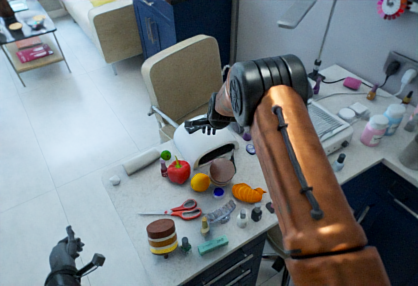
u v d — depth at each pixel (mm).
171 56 1597
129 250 1788
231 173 1052
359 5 1391
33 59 2882
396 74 1350
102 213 1960
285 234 376
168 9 1991
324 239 327
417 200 1164
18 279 1722
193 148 1153
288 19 828
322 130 1222
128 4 2591
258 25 1995
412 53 1289
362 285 308
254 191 1057
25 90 2867
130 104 2672
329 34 1574
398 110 1177
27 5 3024
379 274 319
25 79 2982
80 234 1873
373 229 1413
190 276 919
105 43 2683
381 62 1409
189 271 928
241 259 1031
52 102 2735
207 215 1048
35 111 2663
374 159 1176
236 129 1284
